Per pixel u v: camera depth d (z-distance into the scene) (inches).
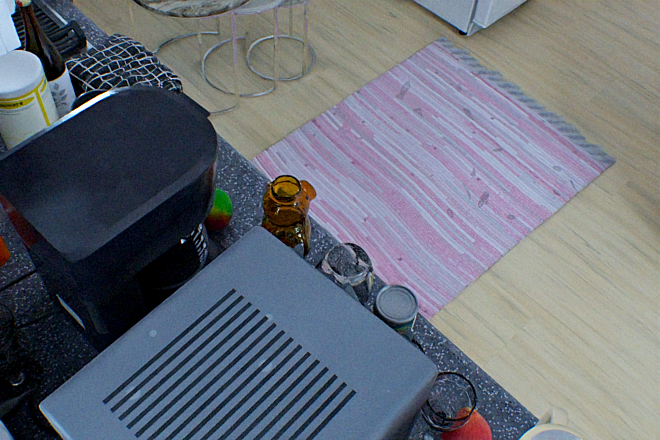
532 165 101.46
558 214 96.62
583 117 108.41
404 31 118.82
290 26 114.13
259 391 29.26
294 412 28.78
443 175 99.56
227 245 47.96
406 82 110.77
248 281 32.44
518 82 112.50
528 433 30.41
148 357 29.93
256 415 28.63
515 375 81.88
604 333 85.71
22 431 39.57
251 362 30.01
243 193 50.72
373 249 91.36
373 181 98.24
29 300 44.68
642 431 78.26
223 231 48.65
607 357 83.75
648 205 98.36
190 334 30.68
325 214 94.47
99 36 60.39
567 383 81.51
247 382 29.45
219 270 32.72
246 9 94.24
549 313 87.11
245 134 102.89
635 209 97.80
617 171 101.96
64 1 63.11
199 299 31.75
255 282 32.42
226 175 51.66
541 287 89.36
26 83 44.86
